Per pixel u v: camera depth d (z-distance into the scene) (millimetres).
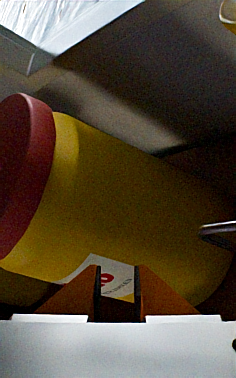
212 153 705
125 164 525
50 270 508
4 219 442
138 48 559
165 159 785
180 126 714
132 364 135
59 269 508
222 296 607
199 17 487
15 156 460
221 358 137
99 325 156
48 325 155
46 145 459
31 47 674
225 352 140
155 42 542
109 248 508
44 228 469
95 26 543
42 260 490
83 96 688
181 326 155
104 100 688
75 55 589
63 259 496
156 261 544
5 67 647
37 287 909
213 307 612
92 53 578
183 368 133
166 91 635
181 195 566
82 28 570
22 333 150
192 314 183
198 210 577
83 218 482
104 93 669
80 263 506
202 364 134
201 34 511
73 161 477
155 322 171
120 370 132
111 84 644
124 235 511
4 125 512
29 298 920
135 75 613
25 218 450
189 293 597
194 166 726
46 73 641
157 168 565
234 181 655
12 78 670
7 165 468
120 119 734
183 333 151
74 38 578
